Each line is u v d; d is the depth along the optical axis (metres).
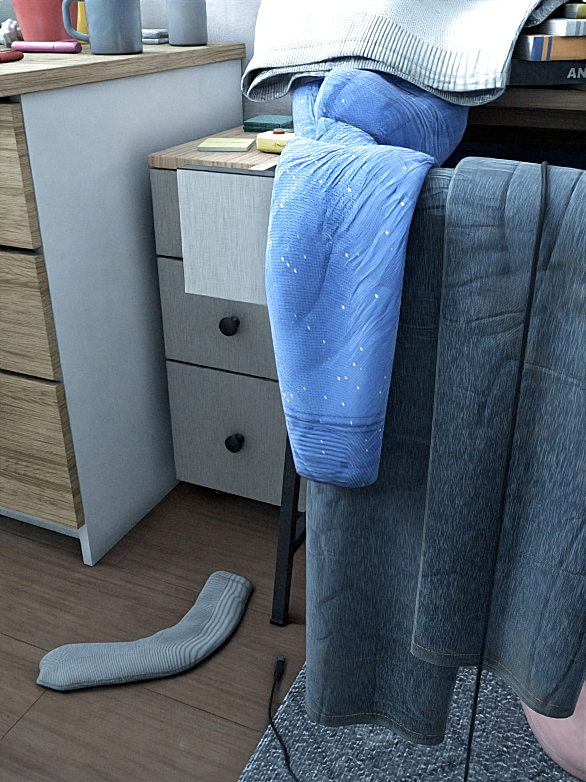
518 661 0.716
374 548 0.751
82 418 1.188
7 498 1.273
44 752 0.973
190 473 1.395
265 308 1.186
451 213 0.586
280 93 0.789
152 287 1.296
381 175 0.590
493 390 0.626
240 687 1.062
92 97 1.076
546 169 0.566
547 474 0.637
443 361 0.633
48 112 1.005
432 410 0.668
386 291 0.603
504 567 0.699
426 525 0.695
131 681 1.064
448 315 0.618
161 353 1.359
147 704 1.037
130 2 1.137
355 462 0.662
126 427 1.301
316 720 0.849
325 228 0.603
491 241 0.580
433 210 0.593
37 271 1.043
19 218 1.016
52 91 1.005
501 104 0.774
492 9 0.745
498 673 0.743
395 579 0.762
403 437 0.692
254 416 1.282
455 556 0.695
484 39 0.714
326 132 0.677
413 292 0.630
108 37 1.146
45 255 1.048
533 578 0.679
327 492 0.727
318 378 0.644
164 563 1.291
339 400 0.644
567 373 0.595
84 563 1.291
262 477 1.330
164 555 1.310
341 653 0.802
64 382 1.134
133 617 1.181
